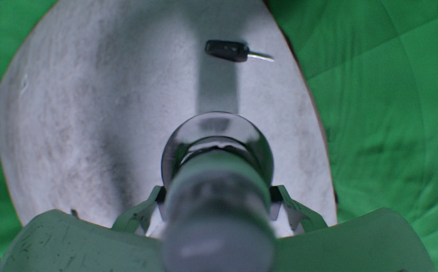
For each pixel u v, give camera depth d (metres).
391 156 0.118
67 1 0.220
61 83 0.232
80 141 0.239
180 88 0.243
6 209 0.172
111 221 0.245
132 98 0.241
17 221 0.212
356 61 0.131
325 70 0.191
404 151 0.098
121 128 0.242
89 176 0.241
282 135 0.251
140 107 0.242
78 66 0.233
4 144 0.220
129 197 0.245
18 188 0.229
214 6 0.240
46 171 0.236
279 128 0.250
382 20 0.074
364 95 0.140
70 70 0.232
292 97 0.249
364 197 0.171
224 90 0.246
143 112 0.242
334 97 0.197
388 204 0.121
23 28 0.172
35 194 0.235
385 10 0.065
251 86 0.247
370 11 0.082
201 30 0.241
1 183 0.192
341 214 0.245
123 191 0.245
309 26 0.183
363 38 0.107
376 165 0.144
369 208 0.163
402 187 0.100
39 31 0.218
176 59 0.241
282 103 0.249
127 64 0.238
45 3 0.182
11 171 0.225
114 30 0.234
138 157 0.244
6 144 0.221
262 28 0.244
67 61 0.231
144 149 0.244
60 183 0.239
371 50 0.104
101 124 0.240
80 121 0.238
